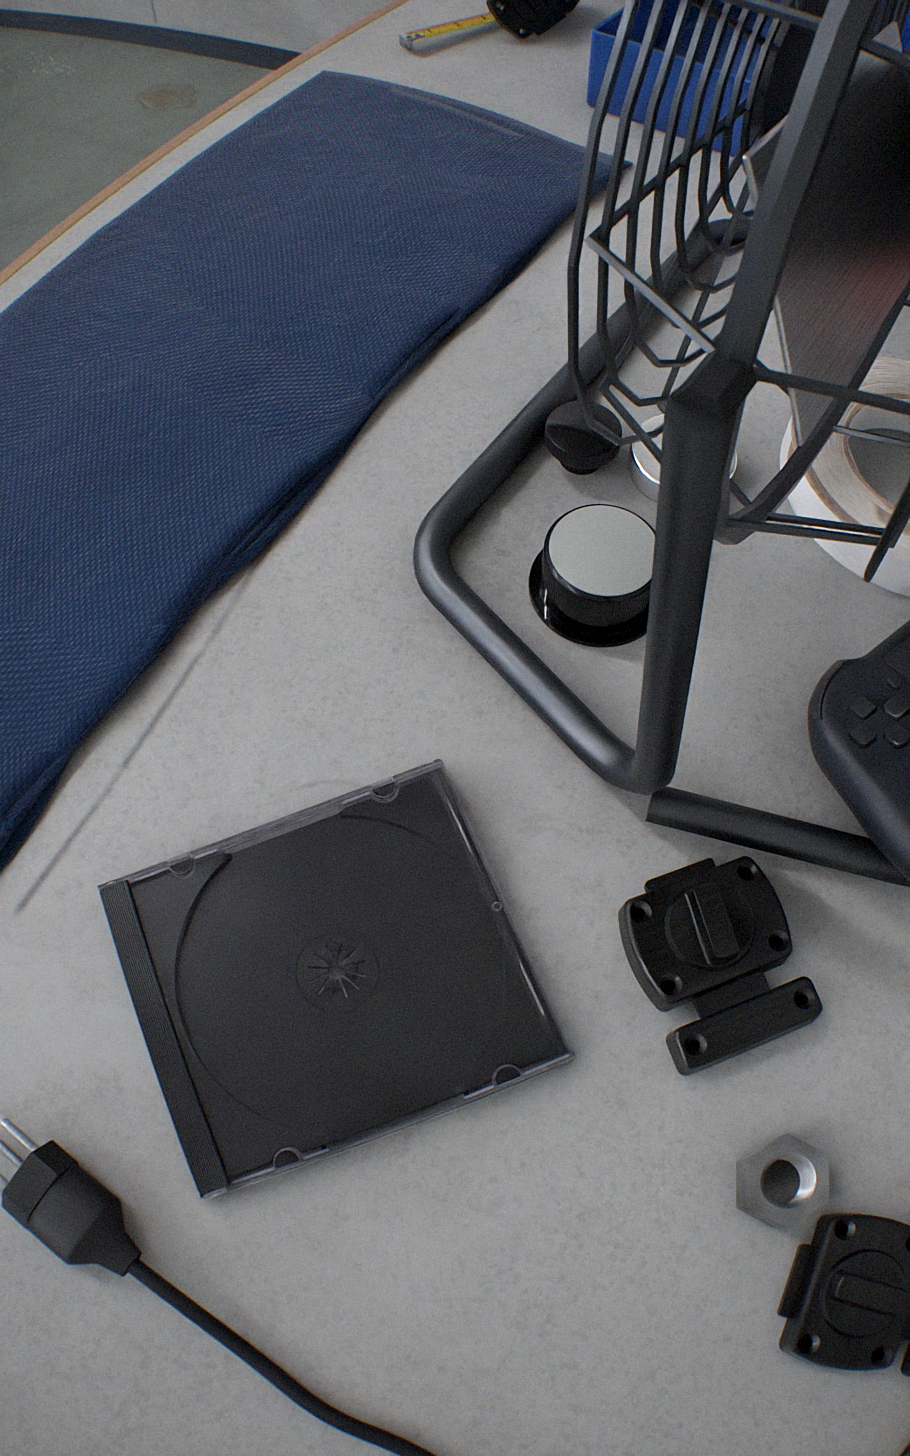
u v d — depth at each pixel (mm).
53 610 447
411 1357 324
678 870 401
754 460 496
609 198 251
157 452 485
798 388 239
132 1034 375
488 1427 313
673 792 405
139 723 432
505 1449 309
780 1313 326
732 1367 321
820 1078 369
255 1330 327
